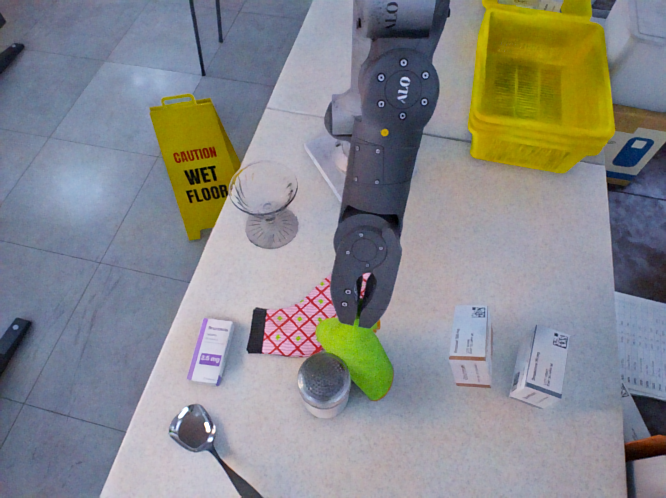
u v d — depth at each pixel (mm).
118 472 606
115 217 2021
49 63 2544
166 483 599
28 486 1494
